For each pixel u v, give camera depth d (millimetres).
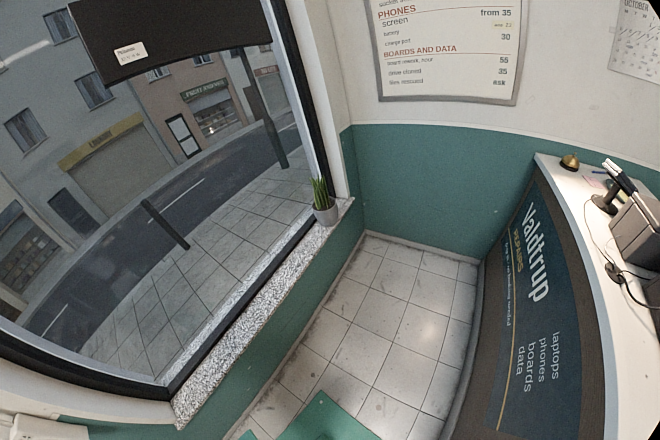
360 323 1124
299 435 684
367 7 536
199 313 1451
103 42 181
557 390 175
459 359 778
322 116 892
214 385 547
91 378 269
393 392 770
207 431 566
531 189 599
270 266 928
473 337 792
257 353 792
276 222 2175
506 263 729
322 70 716
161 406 439
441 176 931
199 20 319
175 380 548
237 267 1781
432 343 899
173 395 511
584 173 363
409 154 962
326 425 707
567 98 330
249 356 747
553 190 403
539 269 442
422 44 552
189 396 513
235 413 723
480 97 560
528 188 629
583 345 167
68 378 209
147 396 418
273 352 906
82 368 266
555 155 479
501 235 879
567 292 277
